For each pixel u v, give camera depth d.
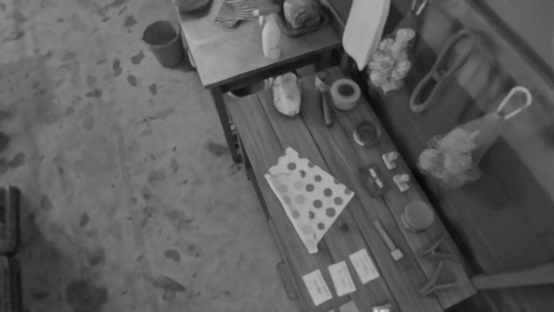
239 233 1.733
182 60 2.288
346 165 1.077
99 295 1.615
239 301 1.580
